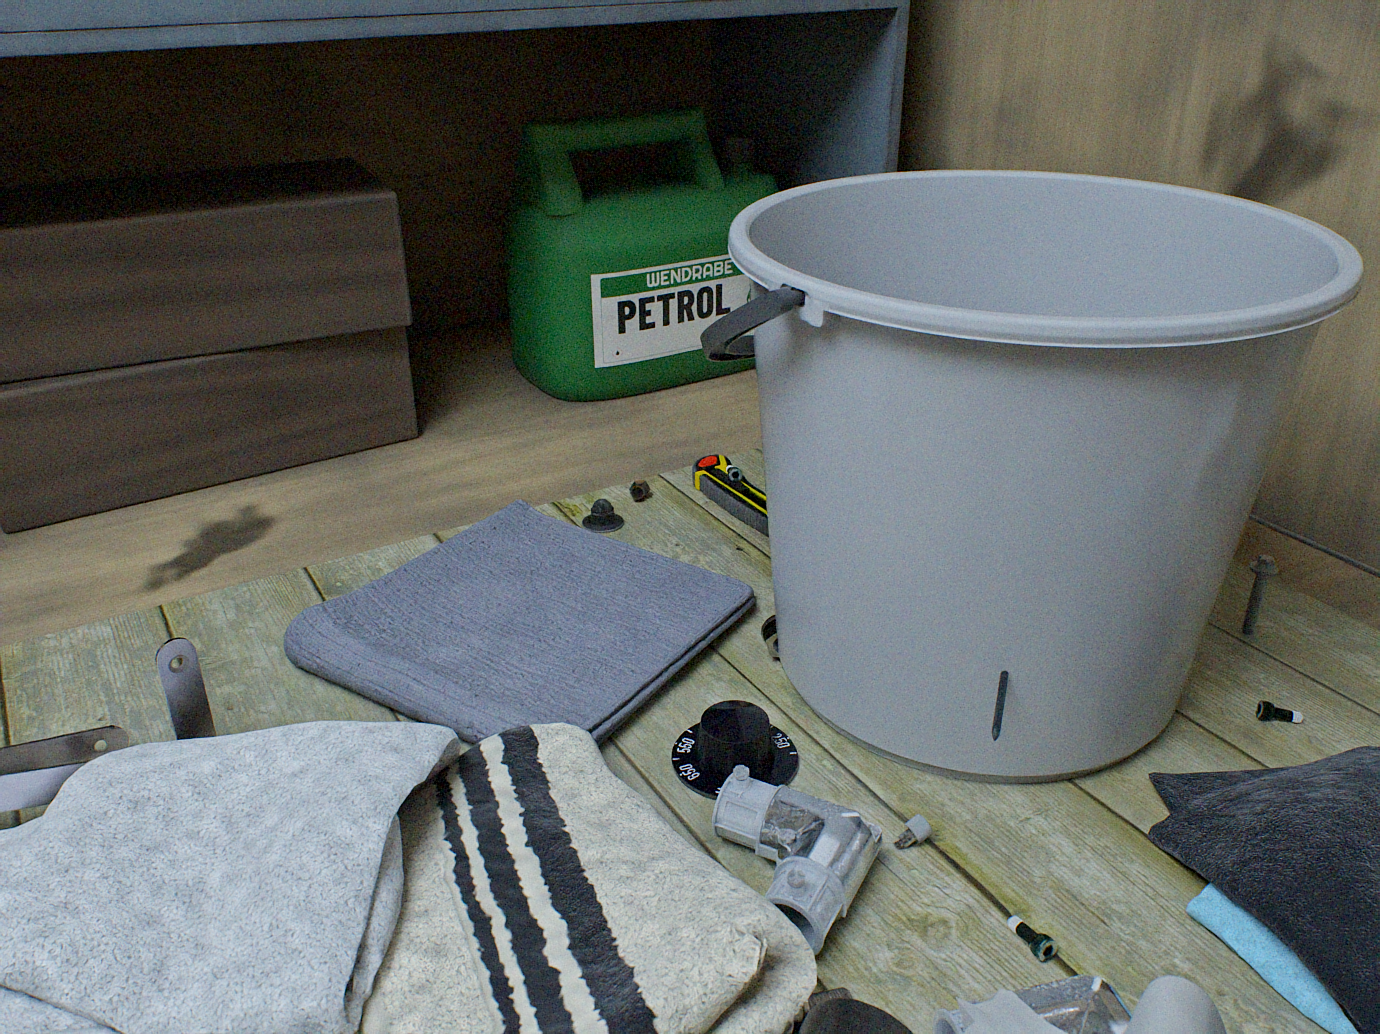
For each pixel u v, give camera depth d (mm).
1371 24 700
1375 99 709
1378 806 491
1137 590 500
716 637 678
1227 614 697
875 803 552
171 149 989
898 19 920
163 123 978
